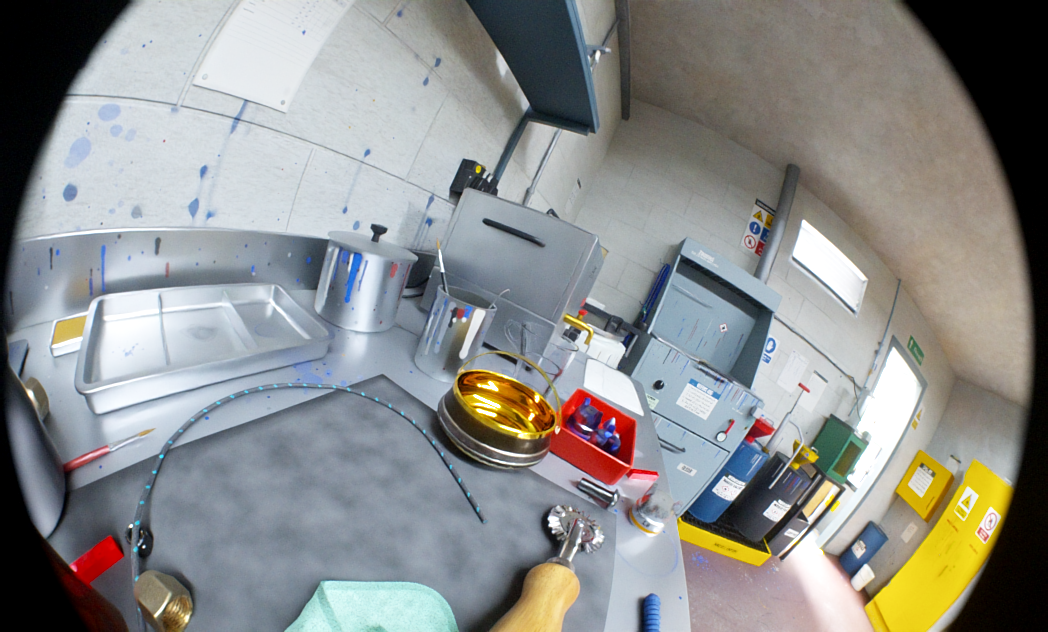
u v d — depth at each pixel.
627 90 1.288
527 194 1.012
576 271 0.434
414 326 0.465
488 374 0.306
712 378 1.246
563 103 0.581
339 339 0.321
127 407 0.074
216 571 0.059
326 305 0.335
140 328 0.121
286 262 0.340
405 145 0.448
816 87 0.506
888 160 0.433
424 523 0.160
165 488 0.067
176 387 0.117
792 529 1.288
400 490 0.176
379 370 0.304
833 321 1.361
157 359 0.120
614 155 1.740
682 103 1.362
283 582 0.080
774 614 0.795
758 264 1.448
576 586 0.125
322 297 0.336
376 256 0.326
